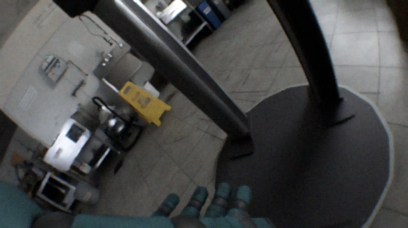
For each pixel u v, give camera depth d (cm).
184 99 191.0
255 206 41.9
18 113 202.0
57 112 239.0
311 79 39.9
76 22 234.0
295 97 56.1
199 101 51.9
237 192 11.6
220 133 112.4
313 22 28.8
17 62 191.7
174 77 46.9
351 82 62.2
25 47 195.7
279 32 138.2
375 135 27.8
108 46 268.1
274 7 30.6
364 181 24.6
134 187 143.6
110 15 35.9
